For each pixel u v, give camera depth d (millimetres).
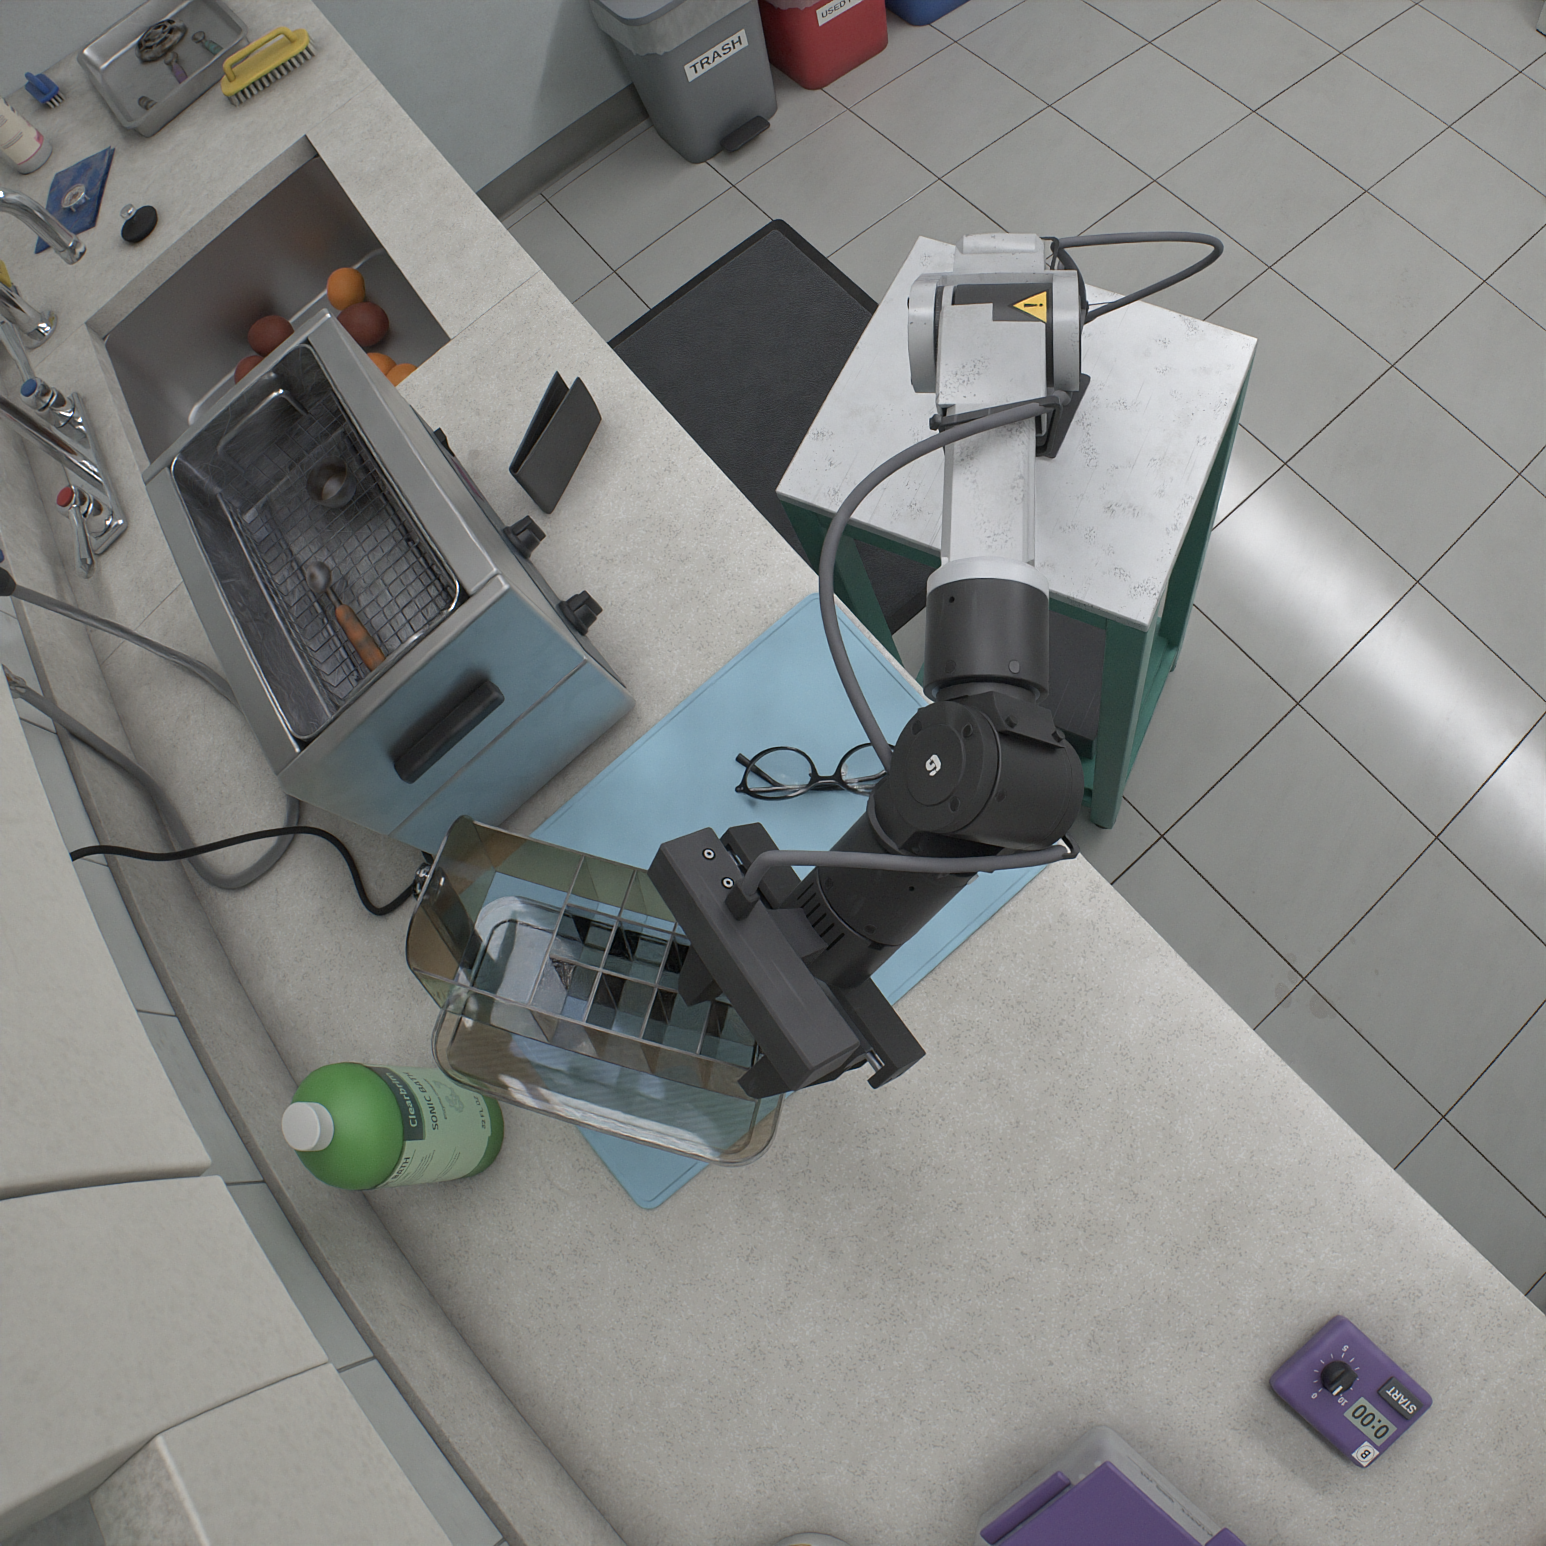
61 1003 232
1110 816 1645
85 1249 188
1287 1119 765
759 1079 566
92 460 1004
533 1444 668
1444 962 1650
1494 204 2180
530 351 1031
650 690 901
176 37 1292
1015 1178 757
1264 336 2068
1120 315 1055
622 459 981
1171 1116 770
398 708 656
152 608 950
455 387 1021
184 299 1208
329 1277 639
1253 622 1864
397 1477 214
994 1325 718
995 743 491
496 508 969
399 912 837
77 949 253
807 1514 663
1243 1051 784
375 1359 616
